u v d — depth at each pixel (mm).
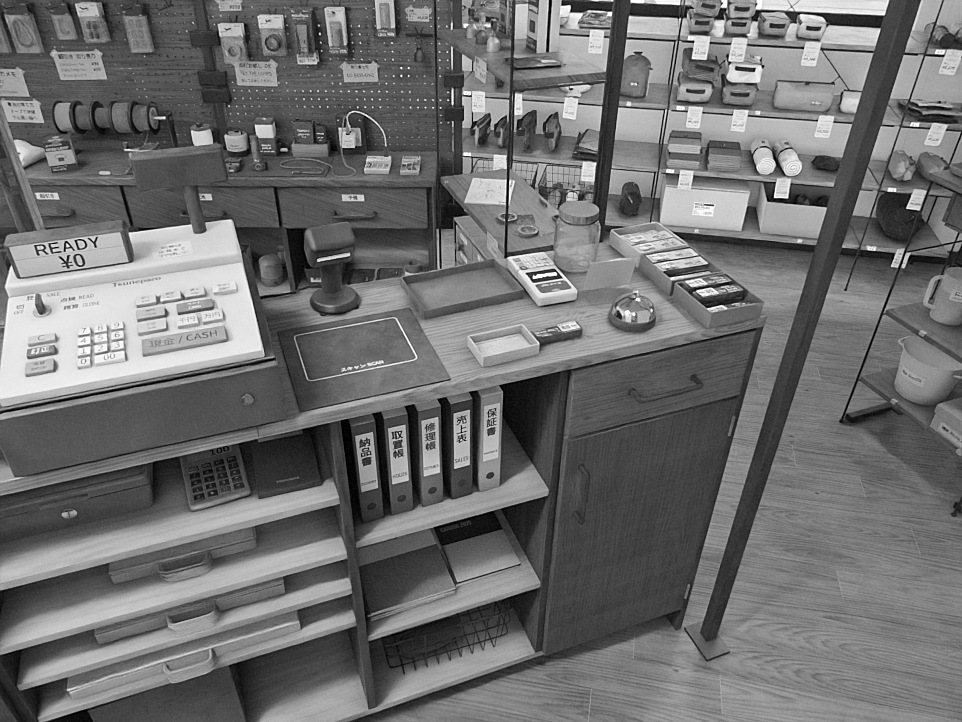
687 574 1766
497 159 3344
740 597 1987
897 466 2411
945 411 2199
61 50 2353
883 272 3497
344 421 1300
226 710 1523
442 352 1253
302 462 1309
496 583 1603
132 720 1425
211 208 2371
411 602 1540
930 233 3341
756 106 3063
